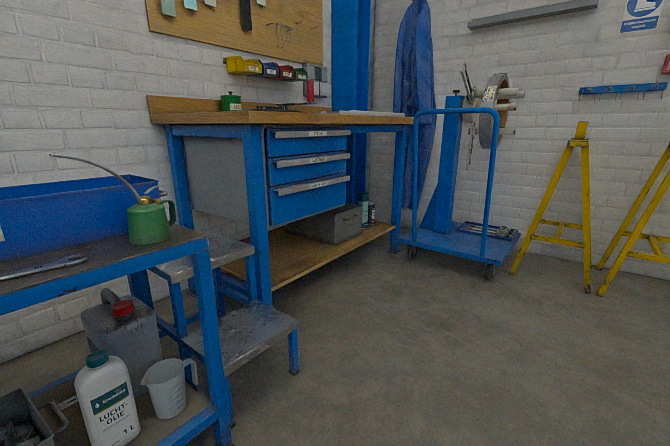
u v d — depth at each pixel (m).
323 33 2.224
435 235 2.111
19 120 1.134
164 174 1.550
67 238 0.641
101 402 0.681
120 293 1.492
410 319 1.476
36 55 1.138
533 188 2.149
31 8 1.109
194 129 1.327
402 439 0.915
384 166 2.794
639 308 1.569
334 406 1.021
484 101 1.681
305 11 2.042
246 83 1.820
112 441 0.715
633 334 1.376
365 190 2.628
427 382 1.116
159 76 1.461
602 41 1.792
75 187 0.768
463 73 1.609
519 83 2.064
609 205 1.932
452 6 2.196
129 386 0.727
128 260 0.599
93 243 0.668
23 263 0.572
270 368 1.180
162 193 0.802
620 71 1.773
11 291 0.480
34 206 0.594
